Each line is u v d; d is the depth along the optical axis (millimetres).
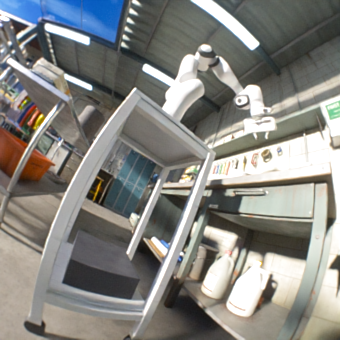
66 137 1615
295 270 600
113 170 3973
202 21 1521
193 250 748
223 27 1519
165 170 805
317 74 1043
